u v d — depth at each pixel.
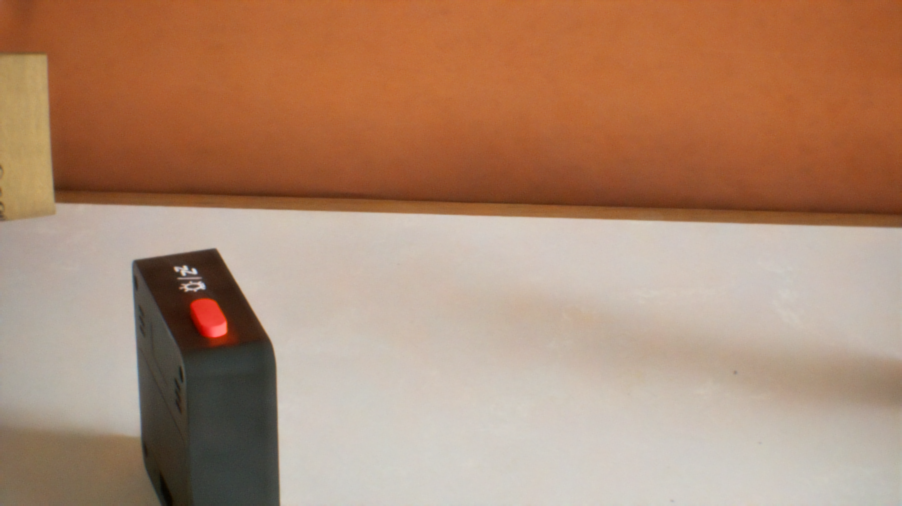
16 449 0.774
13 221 0.947
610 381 0.824
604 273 0.907
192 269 0.721
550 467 0.767
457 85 0.972
